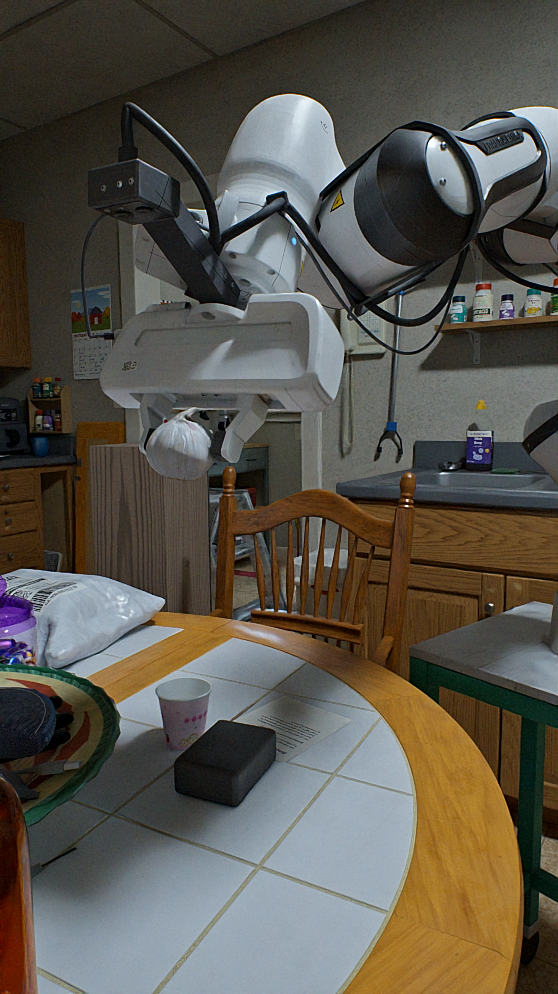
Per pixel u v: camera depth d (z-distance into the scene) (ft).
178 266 1.561
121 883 1.666
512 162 1.860
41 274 11.374
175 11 7.883
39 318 11.521
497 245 2.803
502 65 7.042
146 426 1.659
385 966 1.407
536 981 4.287
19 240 11.350
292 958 1.431
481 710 5.800
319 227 1.817
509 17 6.957
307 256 1.838
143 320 1.773
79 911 1.573
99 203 1.345
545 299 7.050
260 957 1.434
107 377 1.750
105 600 3.467
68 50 8.694
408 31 7.545
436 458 7.812
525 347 7.210
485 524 5.613
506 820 1.913
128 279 10.214
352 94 7.987
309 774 2.159
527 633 3.624
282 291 1.700
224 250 1.609
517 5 6.904
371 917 1.545
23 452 11.874
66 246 10.966
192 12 7.907
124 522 5.239
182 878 1.682
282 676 2.969
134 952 1.451
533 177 1.961
